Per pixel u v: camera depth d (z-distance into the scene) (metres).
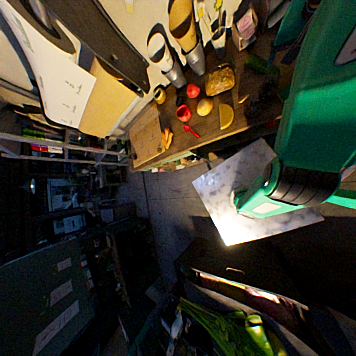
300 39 0.134
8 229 2.368
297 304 0.374
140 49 0.467
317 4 0.131
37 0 0.216
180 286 1.021
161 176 2.016
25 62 0.415
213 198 0.701
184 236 1.721
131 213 2.540
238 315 0.451
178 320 0.736
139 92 0.521
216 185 0.687
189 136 0.619
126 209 2.432
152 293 2.472
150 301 2.497
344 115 0.073
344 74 0.069
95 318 1.851
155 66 0.577
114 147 1.689
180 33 0.386
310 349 0.325
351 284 0.671
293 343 0.344
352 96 0.069
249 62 0.372
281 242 0.938
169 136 0.670
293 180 0.104
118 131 1.215
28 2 0.230
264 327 0.364
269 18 0.326
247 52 0.402
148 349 1.476
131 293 1.521
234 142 0.754
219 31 0.357
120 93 0.453
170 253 1.944
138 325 1.883
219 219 0.678
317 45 0.078
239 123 0.453
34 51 0.255
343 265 0.682
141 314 2.108
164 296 1.612
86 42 0.259
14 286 0.938
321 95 0.077
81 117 0.553
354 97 0.069
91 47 0.270
